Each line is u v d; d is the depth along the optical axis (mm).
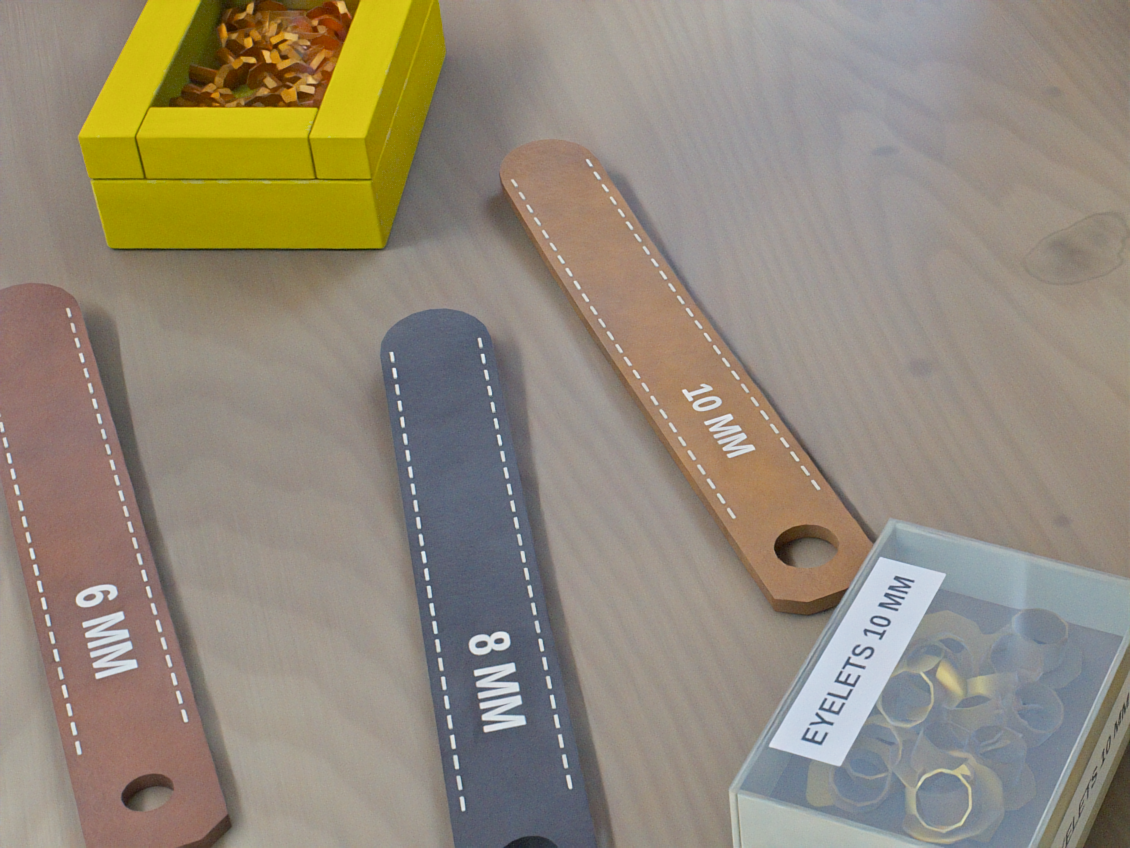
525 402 527
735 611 477
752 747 449
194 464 509
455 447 508
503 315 551
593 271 558
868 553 485
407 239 574
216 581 481
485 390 521
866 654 425
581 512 499
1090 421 525
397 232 576
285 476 506
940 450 517
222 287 558
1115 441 520
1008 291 562
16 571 482
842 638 428
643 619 475
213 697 456
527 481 506
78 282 558
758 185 594
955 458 515
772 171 599
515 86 628
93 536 486
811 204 588
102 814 429
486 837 426
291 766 443
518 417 523
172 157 552
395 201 580
